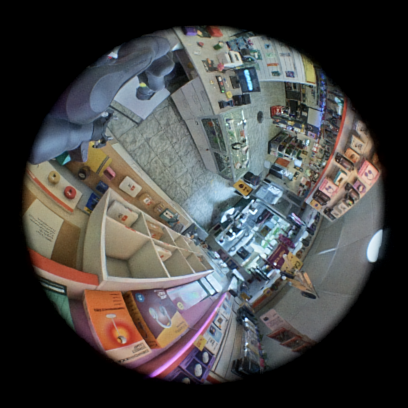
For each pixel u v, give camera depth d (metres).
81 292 0.083
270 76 0.676
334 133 0.834
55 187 0.176
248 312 0.800
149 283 0.273
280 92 1.957
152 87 0.312
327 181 0.563
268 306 0.938
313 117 2.061
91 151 0.416
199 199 2.914
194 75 0.492
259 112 2.179
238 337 0.383
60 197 0.208
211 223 4.206
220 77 0.521
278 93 1.959
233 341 0.320
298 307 0.435
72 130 0.055
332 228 0.792
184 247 1.062
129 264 0.476
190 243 1.380
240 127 2.223
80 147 0.105
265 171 4.910
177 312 0.285
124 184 0.725
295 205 4.079
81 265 0.195
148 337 0.109
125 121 0.909
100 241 0.210
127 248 0.450
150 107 0.593
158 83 0.294
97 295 0.113
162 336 0.130
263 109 2.200
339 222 0.652
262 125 2.656
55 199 0.167
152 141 1.368
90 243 0.239
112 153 0.553
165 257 0.652
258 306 1.074
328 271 0.425
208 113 0.905
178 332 0.179
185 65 0.416
